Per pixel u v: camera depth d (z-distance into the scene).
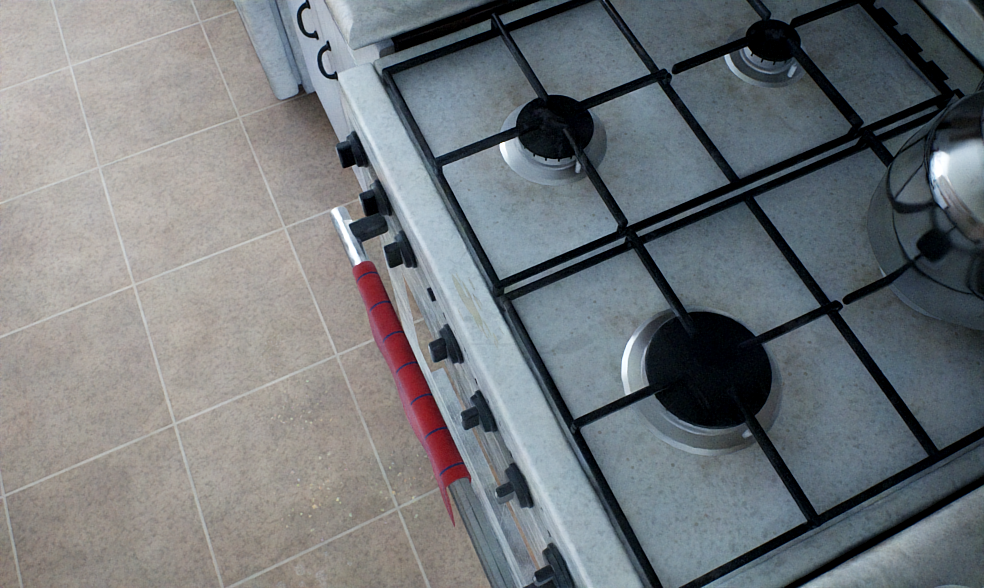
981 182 0.535
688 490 0.605
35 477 1.469
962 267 0.559
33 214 1.729
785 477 0.569
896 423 0.627
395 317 0.843
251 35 1.677
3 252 1.687
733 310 0.673
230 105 1.857
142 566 1.396
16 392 1.545
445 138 0.759
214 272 1.658
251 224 1.710
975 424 0.625
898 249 0.603
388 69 0.772
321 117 1.838
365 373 1.552
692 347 0.631
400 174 0.731
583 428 0.628
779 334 0.620
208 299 1.630
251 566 1.394
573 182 0.734
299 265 1.663
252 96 1.869
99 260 1.675
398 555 1.398
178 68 1.910
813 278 0.663
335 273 1.653
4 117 1.851
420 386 0.803
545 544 0.703
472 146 0.704
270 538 1.414
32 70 1.915
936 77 0.757
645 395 0.598
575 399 0.639
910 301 0.672
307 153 1.793
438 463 0.772
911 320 0.666
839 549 0.577
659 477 0.610
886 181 0.618
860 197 0.722
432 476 1.459
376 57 0.827
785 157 0.743
